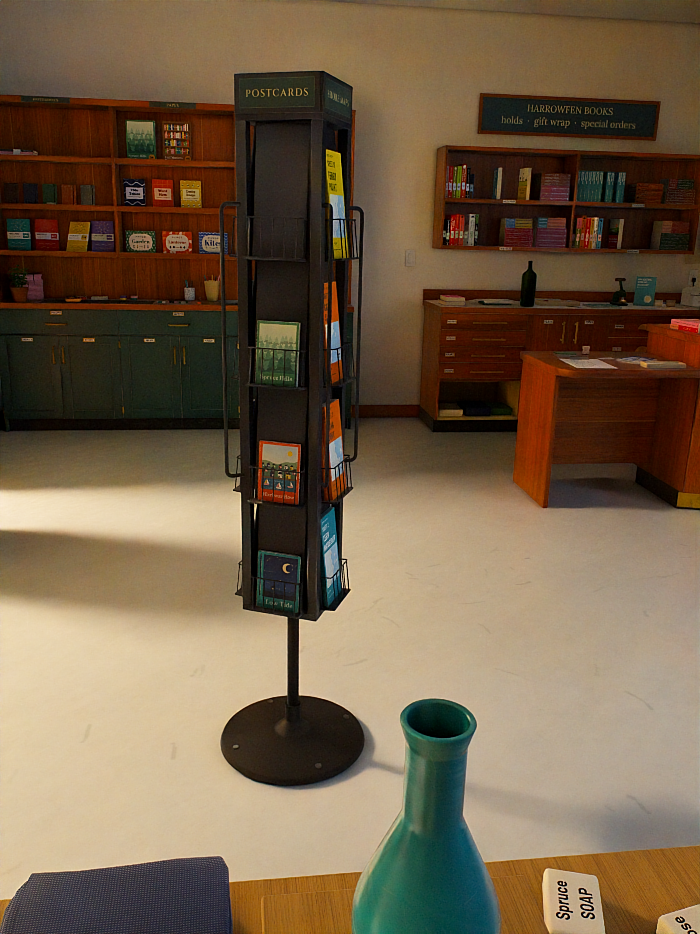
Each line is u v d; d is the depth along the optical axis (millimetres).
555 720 2445
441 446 5521
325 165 1780
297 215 1815
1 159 5281
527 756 2274
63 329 5463
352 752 2235
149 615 3039
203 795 2087
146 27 5364
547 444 4244
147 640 2856
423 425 6103
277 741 2252
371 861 501
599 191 5827
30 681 2585
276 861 1876
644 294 6019
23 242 5577
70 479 4621
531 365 4461
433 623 3030
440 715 483
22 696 2502
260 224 1844
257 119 1776
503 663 2761
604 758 2273
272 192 1823
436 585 3356
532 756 2274
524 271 6147
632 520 4177
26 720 2382
